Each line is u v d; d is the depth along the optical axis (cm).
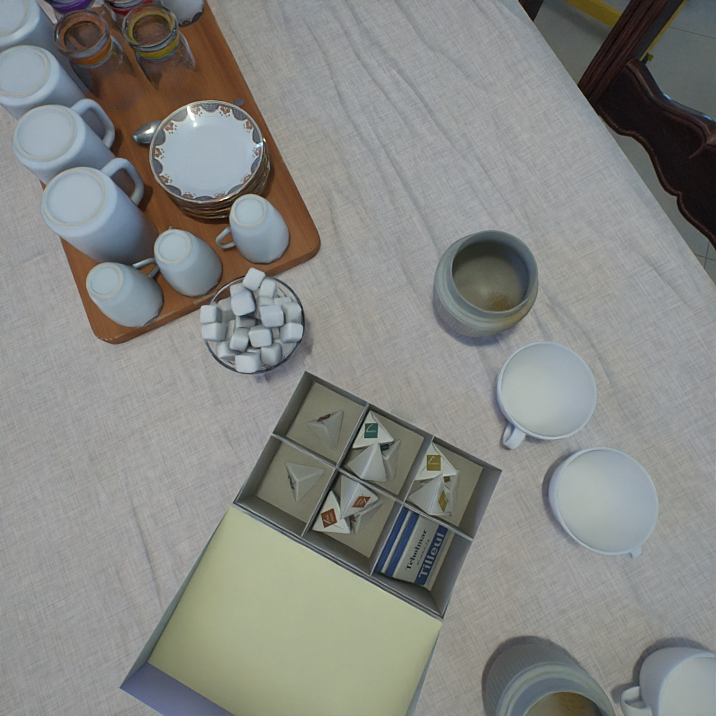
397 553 40.5
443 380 48.6
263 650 36.9
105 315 48.4
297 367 49.1
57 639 43.8
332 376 48.9
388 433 43.3
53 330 50.3
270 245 46.2
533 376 47.7
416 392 48.4
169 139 47.9
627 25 54.3
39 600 44.5
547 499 46.0
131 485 46.7
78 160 43.2
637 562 44.7
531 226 51.7
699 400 46.6
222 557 38.4
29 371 49.3
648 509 40.7
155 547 45.5
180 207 48.8
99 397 48.7
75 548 45.5
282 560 38.4
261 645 37.0
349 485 41.4
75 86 47.2
